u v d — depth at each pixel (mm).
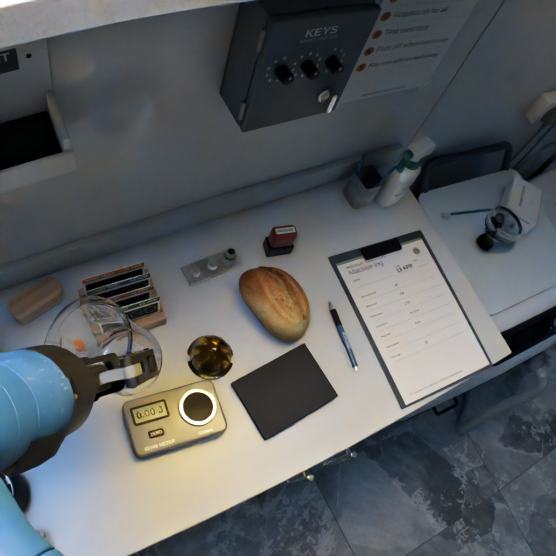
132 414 833
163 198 933
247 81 667
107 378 438
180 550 1575
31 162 561
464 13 837
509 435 1989
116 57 604
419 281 1102
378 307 1054
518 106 1309
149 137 768
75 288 938
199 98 744
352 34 645
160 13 307
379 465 1833
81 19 283
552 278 1329
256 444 892
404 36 826
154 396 854
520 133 1499
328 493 1754
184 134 802
